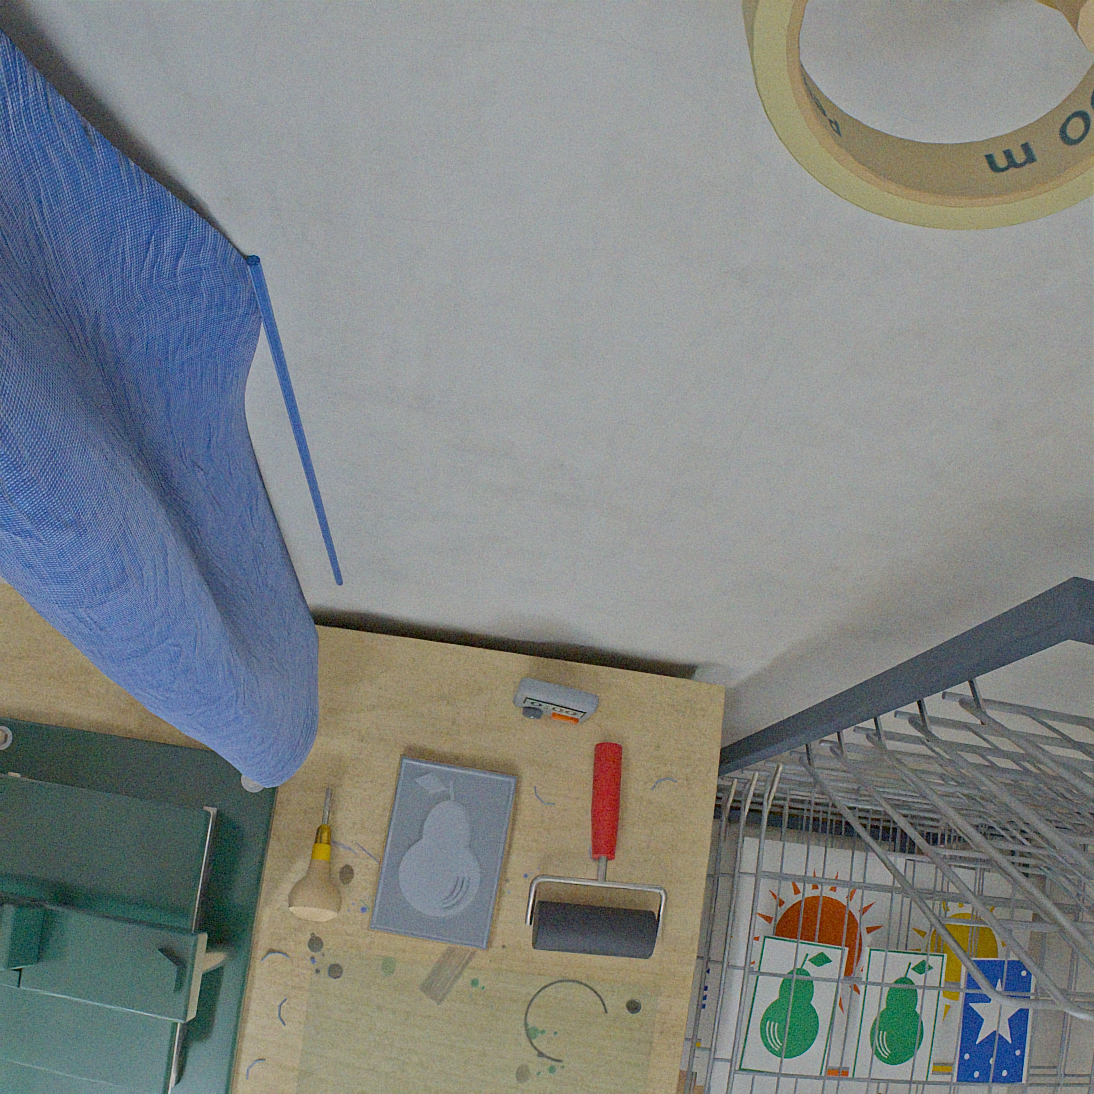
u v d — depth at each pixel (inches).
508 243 12.85
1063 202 6.69
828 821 38.18
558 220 12.15
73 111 9.22
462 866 31.10
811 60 8.45
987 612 23.65
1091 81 6.06
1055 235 9.95
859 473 17.75
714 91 9.27
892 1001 36.76
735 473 18.88
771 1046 36.44
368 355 16.60
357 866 31.89
